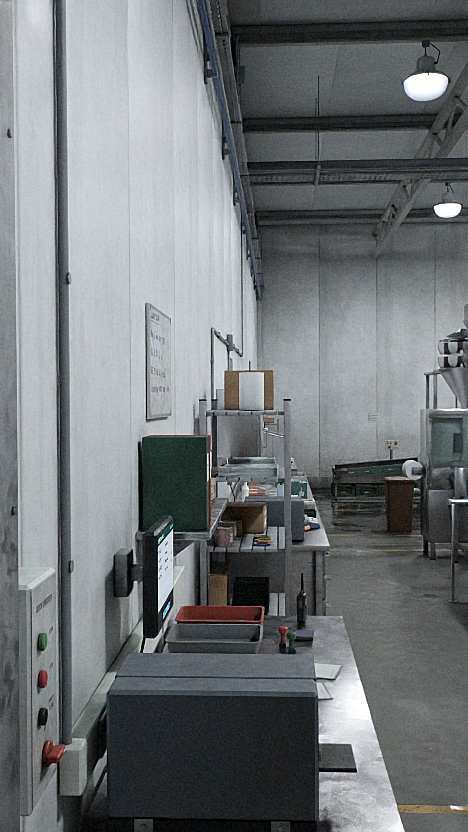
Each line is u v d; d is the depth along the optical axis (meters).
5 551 1.159
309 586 5.852
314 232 18.178
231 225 8.631
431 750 4.687
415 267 18.090
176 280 4.002
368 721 2.565
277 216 16.830
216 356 6.517
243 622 3.484
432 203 16.312
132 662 2.096
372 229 18.118
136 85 2.902
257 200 15.982
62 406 1.847
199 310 5.147
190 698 1.886
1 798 1.142
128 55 2.750
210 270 5.980
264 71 9.702
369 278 18.141
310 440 18.265
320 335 18.213
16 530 1.207
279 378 18.272
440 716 5.184
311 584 5.851
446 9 8.194
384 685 5.742
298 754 1.877
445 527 10.135
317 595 5.791
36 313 1.696
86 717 2.017
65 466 1.849
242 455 6.469
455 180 13.947
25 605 1.381
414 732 4.938
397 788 4.234
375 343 18.160
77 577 2.031
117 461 2.534
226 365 7.738
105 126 2.380
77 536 2.032
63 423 1.847
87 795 2.132
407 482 12.223
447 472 10.125
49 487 1.787
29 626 1.385
